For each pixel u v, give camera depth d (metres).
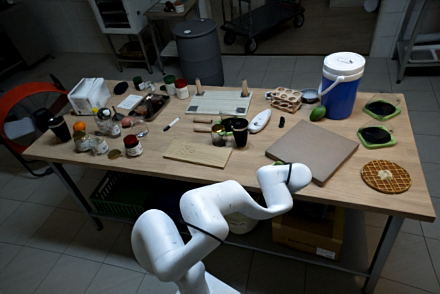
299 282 1.850
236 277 1.917
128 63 4.430
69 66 4.586
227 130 1.636
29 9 4.674
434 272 1.829
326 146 1.422
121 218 2.094
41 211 2.539
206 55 3.191
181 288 0.947
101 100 1.966
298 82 3.476
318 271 1.884
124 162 1.576
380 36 3.474
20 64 4.487
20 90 2.565
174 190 2.042
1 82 4.422
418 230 2.010
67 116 1.975
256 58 4.046
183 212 0.721
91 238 2.276
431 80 3.165
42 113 2.594
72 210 2.500
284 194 0.848
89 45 4.783
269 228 1.886
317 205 1.561
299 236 1.660
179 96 1.945
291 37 4.364
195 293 0.982
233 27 4.179
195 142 1.620
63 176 1.911
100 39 4.642
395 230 1.332
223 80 3.572
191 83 3.437
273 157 1.433
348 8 4.826
